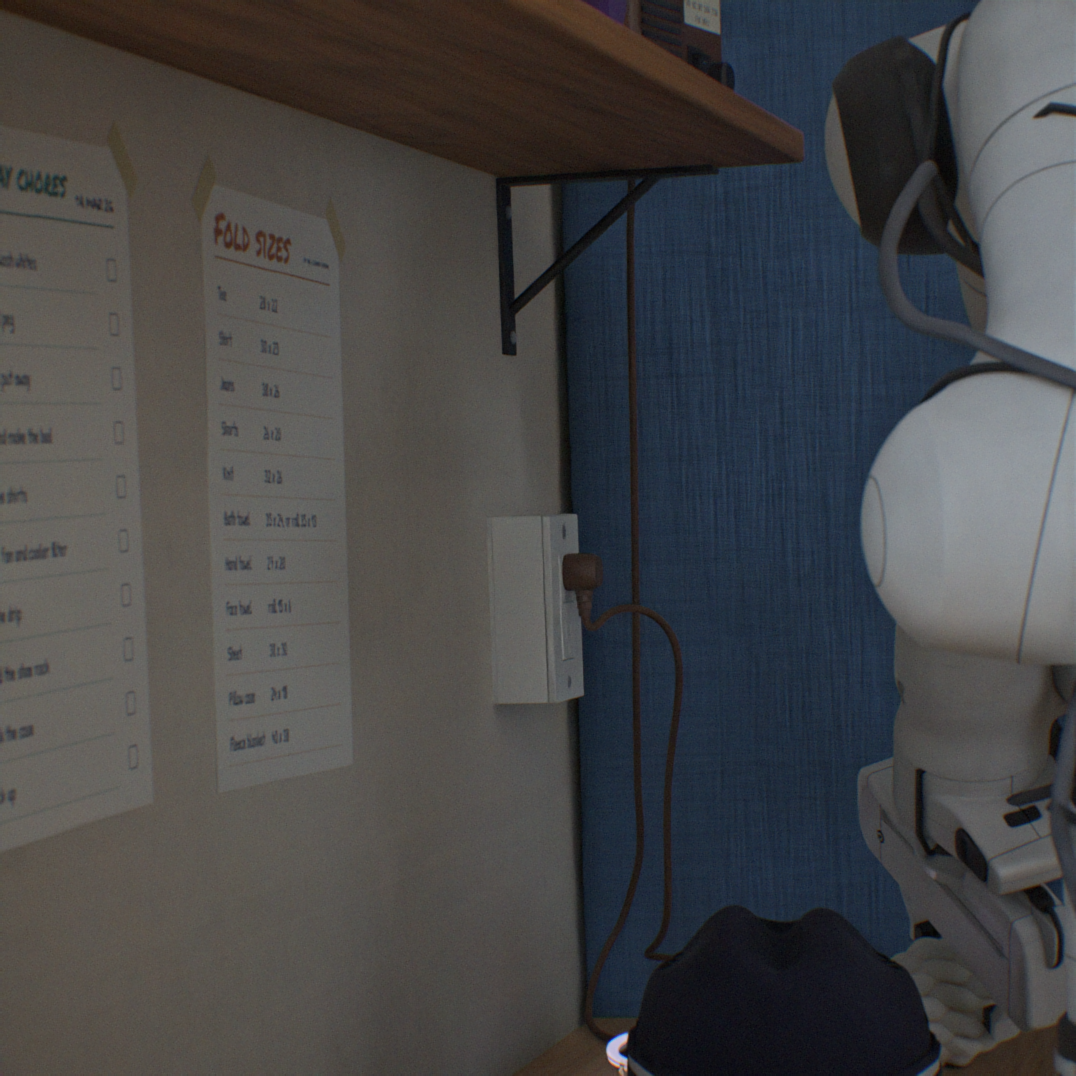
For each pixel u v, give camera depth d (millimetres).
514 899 2038
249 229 1591
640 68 1565
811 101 2143
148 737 1435
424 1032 1836
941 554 1172
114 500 1406
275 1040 1588
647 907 2170
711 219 2161
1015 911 1773
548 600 1995
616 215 2043
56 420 1347
